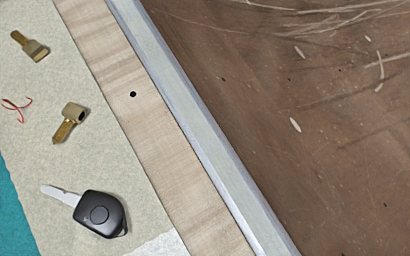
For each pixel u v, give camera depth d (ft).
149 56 1.396
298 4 3.138
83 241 1.164
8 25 1.464
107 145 1.280
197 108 1.315
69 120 1.273
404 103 2.934
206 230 1.182
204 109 1.341
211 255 1.155
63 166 1.254
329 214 1.570
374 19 3.479
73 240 1.166
